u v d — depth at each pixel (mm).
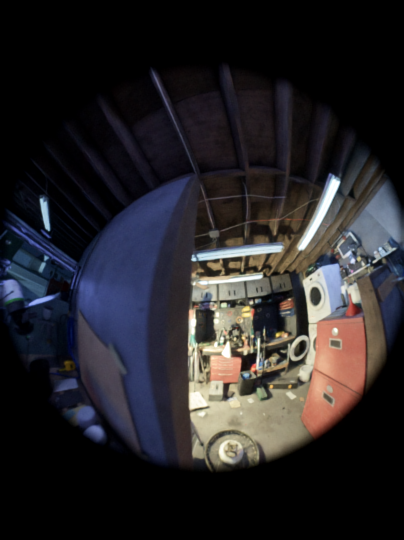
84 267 539
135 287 194
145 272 205
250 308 1634
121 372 93
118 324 161
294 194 653
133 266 228
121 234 375
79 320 216
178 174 684
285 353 1415
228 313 2534
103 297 220
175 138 326
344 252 518
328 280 763
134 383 78
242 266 1915
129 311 170
